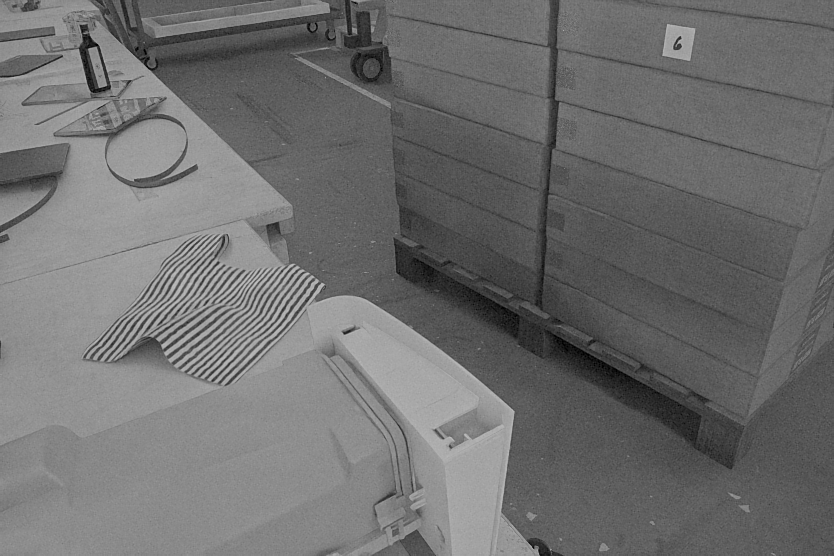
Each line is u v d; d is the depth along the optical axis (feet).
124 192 4.268
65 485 1.610
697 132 4.487
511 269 6.449
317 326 2.076
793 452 5.363
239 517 1.633
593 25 4.758
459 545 1.824
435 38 6.027
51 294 3.270
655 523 4.846
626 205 5.146
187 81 15.174
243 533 1.617
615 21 4.617
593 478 5.214
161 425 1.817
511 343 6.684
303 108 13.225
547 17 5.037
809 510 4.891
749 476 5.176
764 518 4.848
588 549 4.685
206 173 4.484
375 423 1.787
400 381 1.869
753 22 3.941
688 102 4.457
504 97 5.698
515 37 5.336
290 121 12.592
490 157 6.040
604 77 4.874
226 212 3.973
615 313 5.624
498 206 6.200
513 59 5.440
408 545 2.001
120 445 1.758
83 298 3.230
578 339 5.974
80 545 1.541
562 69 5.125
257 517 1.640
